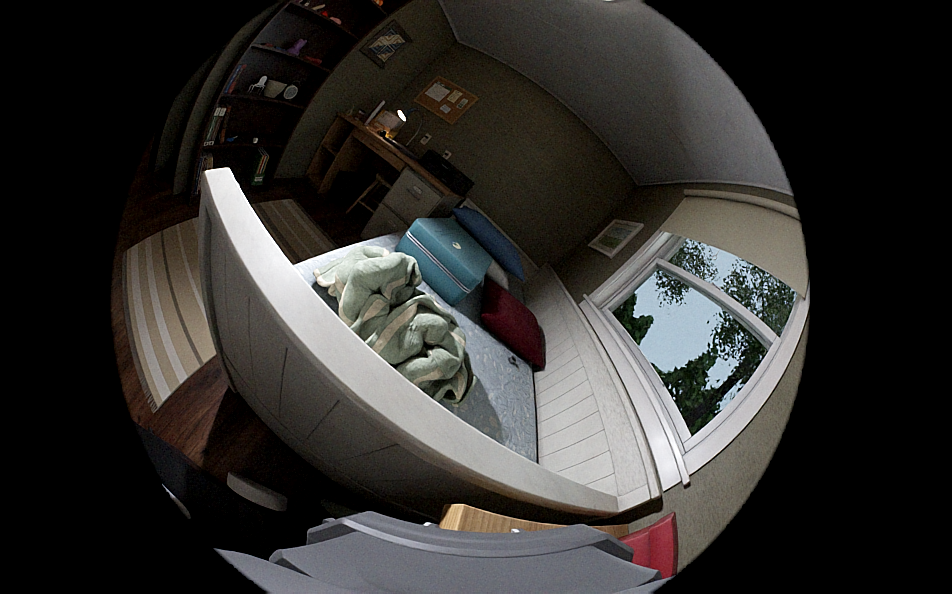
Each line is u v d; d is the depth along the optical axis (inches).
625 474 11.67
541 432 25.80
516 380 31.10
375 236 63.64
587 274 52.99
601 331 34.01
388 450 7.95
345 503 17.97
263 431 17.08
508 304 37.59
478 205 75.28
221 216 4.43
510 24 23.68
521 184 68.89
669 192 36.37
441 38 39.28
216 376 15.28
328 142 55.64
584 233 70.38
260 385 10.24
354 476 12.93
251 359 8.95
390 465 8.90
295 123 32.51
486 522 4.62
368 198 75.00
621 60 15.43
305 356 5.23
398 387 6.78
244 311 6.84
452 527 4.11
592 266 53.36
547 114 55.10
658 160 36.33
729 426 5.33
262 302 4.93
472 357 27.42
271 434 17.76
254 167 32.58
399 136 68.89
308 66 21.98
